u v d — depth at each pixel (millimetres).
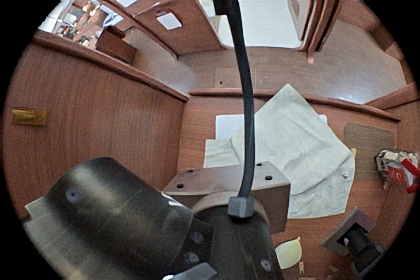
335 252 208
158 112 282
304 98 254
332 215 234
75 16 1261
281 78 1087
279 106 283
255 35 1147
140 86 222
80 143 134
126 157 216
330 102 233
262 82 1146
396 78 526
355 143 221
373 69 689
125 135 210
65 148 112
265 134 293
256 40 1146
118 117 191
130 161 225
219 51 1283
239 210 62
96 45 1068
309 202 256
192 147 361
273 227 96
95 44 1050
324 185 248
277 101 280
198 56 1364
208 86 1318
